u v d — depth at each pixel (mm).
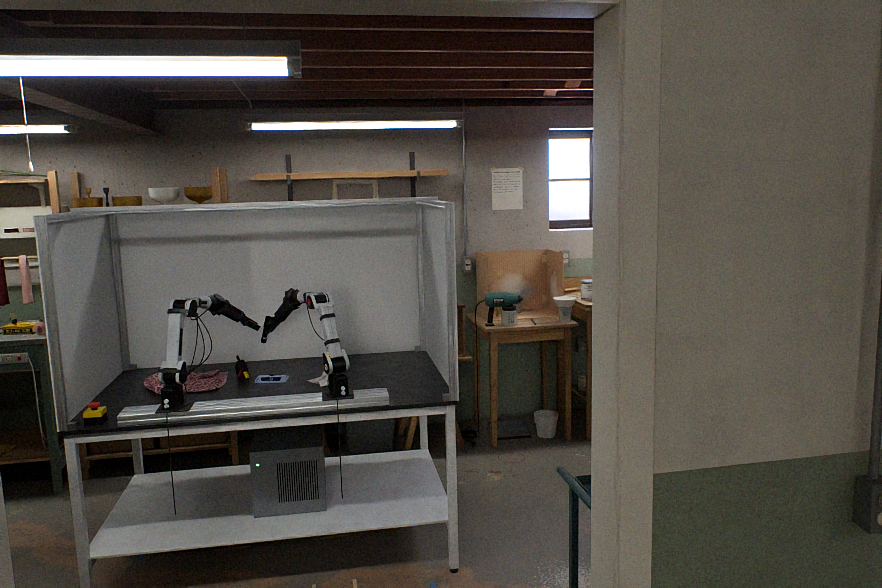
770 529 1422
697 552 1398
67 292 2859
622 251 1266
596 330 1385
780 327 1360
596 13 1279
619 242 1272
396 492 3345
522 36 2915
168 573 3123
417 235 3721
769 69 1280
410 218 3732
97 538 2982
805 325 1370
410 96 4462
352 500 3273
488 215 4814
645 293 1285
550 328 4444
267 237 3625
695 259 1307
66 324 2831
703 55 1253
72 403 2852
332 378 2884
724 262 1318
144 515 3180
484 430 4796
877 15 1304
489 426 4793
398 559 3187
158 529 3046
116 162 4334
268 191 4524
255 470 3094
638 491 1340
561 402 5063
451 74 3687
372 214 3697
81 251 3049
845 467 1435
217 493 3387
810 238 1345
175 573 3121
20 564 3232
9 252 4280
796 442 1404
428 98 4510
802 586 1457
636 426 1320
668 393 1336
